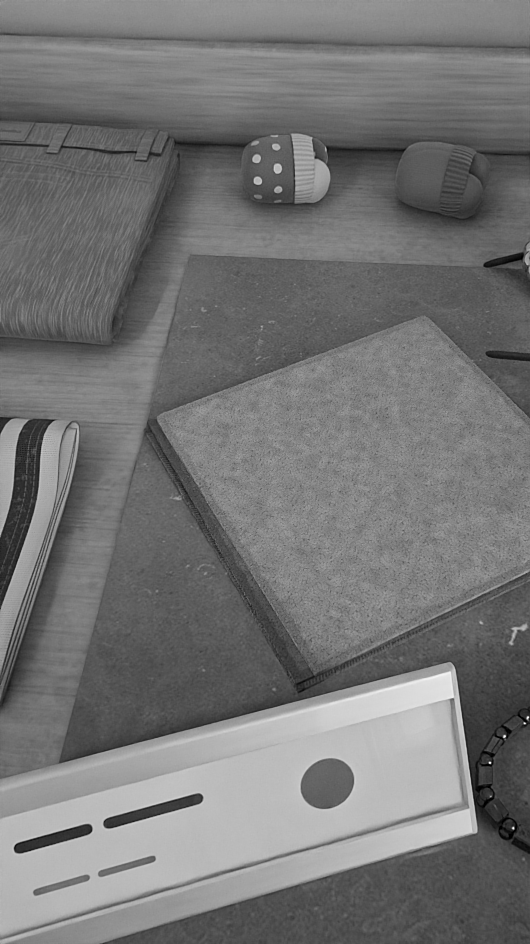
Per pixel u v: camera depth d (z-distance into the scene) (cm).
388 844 35.1
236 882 34.2
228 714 39.9
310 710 33.3
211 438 49.7
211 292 59.0
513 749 38.6
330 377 52.6
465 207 62.2
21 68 67.7
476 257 61.1
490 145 68.5
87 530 46.9
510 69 64.1
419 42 66.7
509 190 66.1
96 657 41.8
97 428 51.6
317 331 56.3
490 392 51.5
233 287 59.3
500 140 68.1
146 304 58.7
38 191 62.1
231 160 69.7
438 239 62.5
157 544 45.9
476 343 55.2
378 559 44.2
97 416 52.2
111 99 68.8
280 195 63.7
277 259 61.1
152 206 61.9
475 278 59.3
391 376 52.5
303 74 65.8
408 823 35.3
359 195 66.2
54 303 54.4
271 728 33.1
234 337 56.1
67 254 57.2
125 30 68.3
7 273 56.0
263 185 62.9
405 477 47.5
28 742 39.4
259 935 34.1
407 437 49.4
